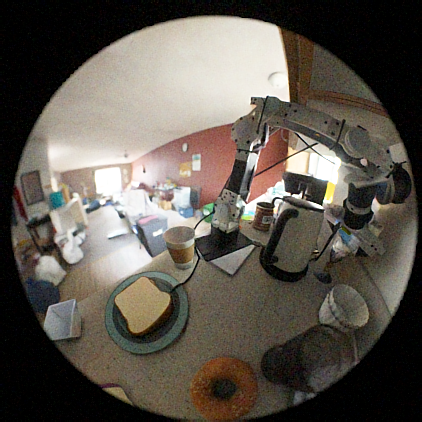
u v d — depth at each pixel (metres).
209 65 0.477
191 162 2.896
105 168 4.872
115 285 0.198
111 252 1.378
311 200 0.425
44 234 0.743
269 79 0.539
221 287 0.246
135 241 1.764
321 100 0.084
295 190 0.486
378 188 0.068
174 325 0.141
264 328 0.145
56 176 2.046
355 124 0.080
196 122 1.888
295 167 1.210
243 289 0.240
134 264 1.267
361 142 0.060
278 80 0.494
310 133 0.138
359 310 0.070
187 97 1.016
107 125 1.168
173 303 0.187
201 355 0.103
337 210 0.175
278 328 0.139
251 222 0.619
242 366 0.073
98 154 2.612
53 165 1.384
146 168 4.748
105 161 4.051
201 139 2.450
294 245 0.226
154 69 0.424
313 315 0.141
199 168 2.796
